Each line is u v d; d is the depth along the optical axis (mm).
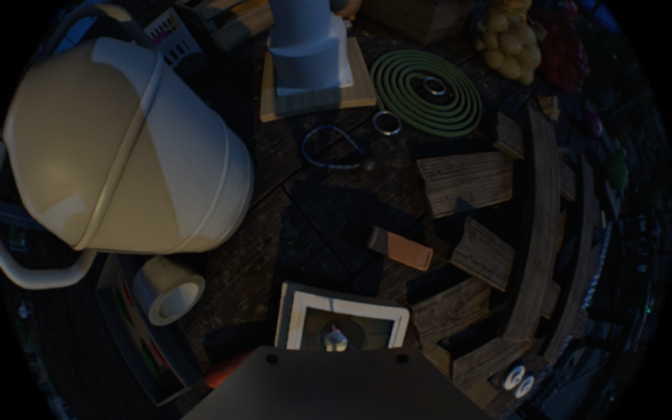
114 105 60
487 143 274
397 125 281
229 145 201
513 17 177
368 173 264
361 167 259
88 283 251
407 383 53
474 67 304
